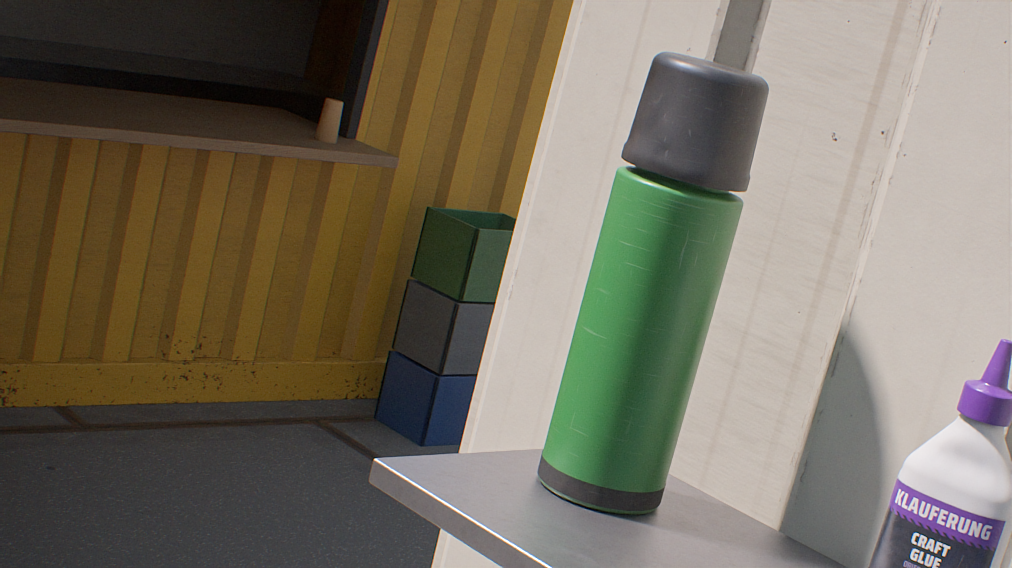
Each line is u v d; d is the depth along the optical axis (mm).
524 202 1187
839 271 1014
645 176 929
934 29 947
